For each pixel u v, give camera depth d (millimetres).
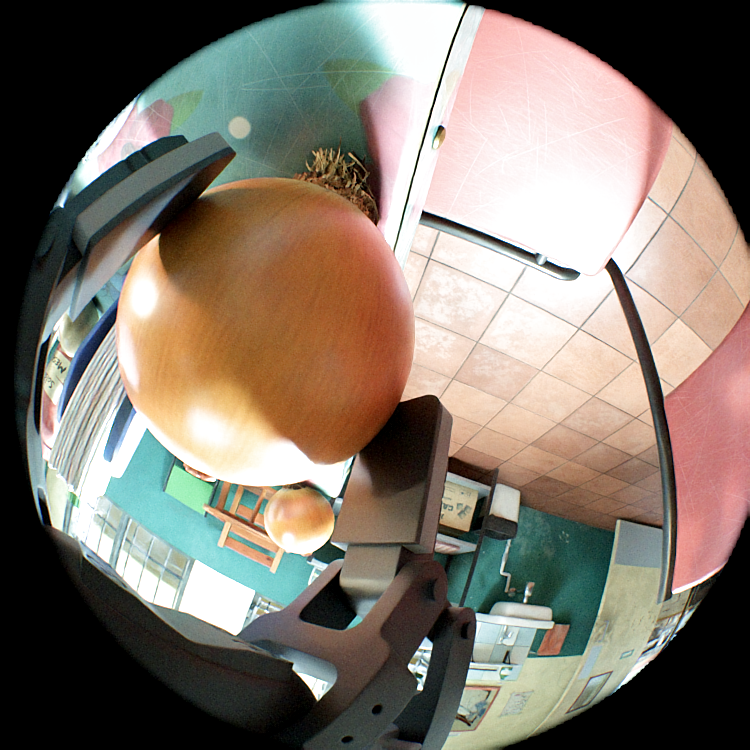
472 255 961
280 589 1796
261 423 60
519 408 1462
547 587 2081
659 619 2366
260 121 79
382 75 62
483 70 229
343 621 66
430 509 71
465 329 1205
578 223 336
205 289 53
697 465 204
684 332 844
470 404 1552
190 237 55
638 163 240
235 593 1711
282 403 60
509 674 1628
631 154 236
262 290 55
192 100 71
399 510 71
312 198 67
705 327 780
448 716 52
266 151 88
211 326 53
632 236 711
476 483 1909
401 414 91
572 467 1723
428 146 87
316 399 62
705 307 731
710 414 199
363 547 71
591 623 1952
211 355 54
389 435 89
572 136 256
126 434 146
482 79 239
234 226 56
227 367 55
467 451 1919
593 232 336
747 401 146
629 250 747
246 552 1761
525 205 345
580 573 2163
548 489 2023
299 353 58
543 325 1072
